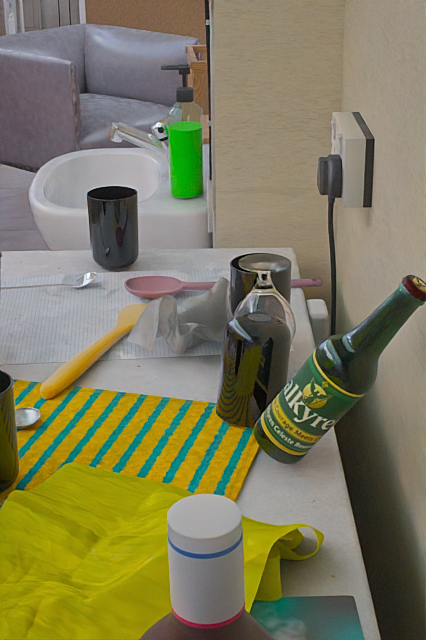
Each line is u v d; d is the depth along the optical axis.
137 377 1.279
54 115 4.020
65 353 1.340
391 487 1.229
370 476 1.392
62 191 2.290
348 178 1.336
